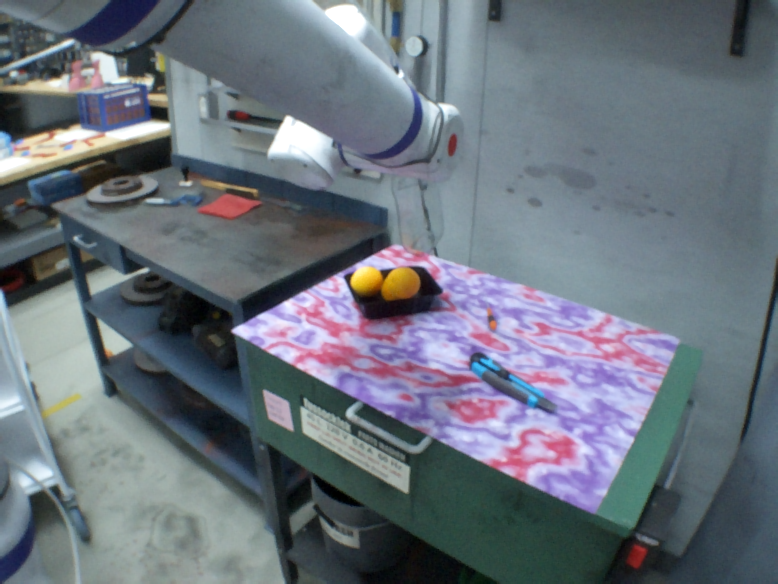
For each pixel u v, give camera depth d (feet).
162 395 6.717
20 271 9.989
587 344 3.565
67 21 0.856
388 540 4.392
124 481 6.062
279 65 1.320
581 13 3.627
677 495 2.633
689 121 3.472
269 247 4.957
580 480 2.528
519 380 3.128
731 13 2.992
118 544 5.258
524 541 2.749
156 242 5.045
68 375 7.785
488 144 4.532
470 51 4.287
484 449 2.726
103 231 5.296
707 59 3.222
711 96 3.307
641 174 3.842
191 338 6.053
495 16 3.995
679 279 3.950
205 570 5.103
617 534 2.362
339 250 4.933
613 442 2.752
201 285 4.362
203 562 5.187
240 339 3.624
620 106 3.741
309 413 3.501
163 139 11.046
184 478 6.193
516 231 4.690
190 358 5.720
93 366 8.025
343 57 1.493
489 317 3.766
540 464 2.629
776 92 3.014
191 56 1.168
